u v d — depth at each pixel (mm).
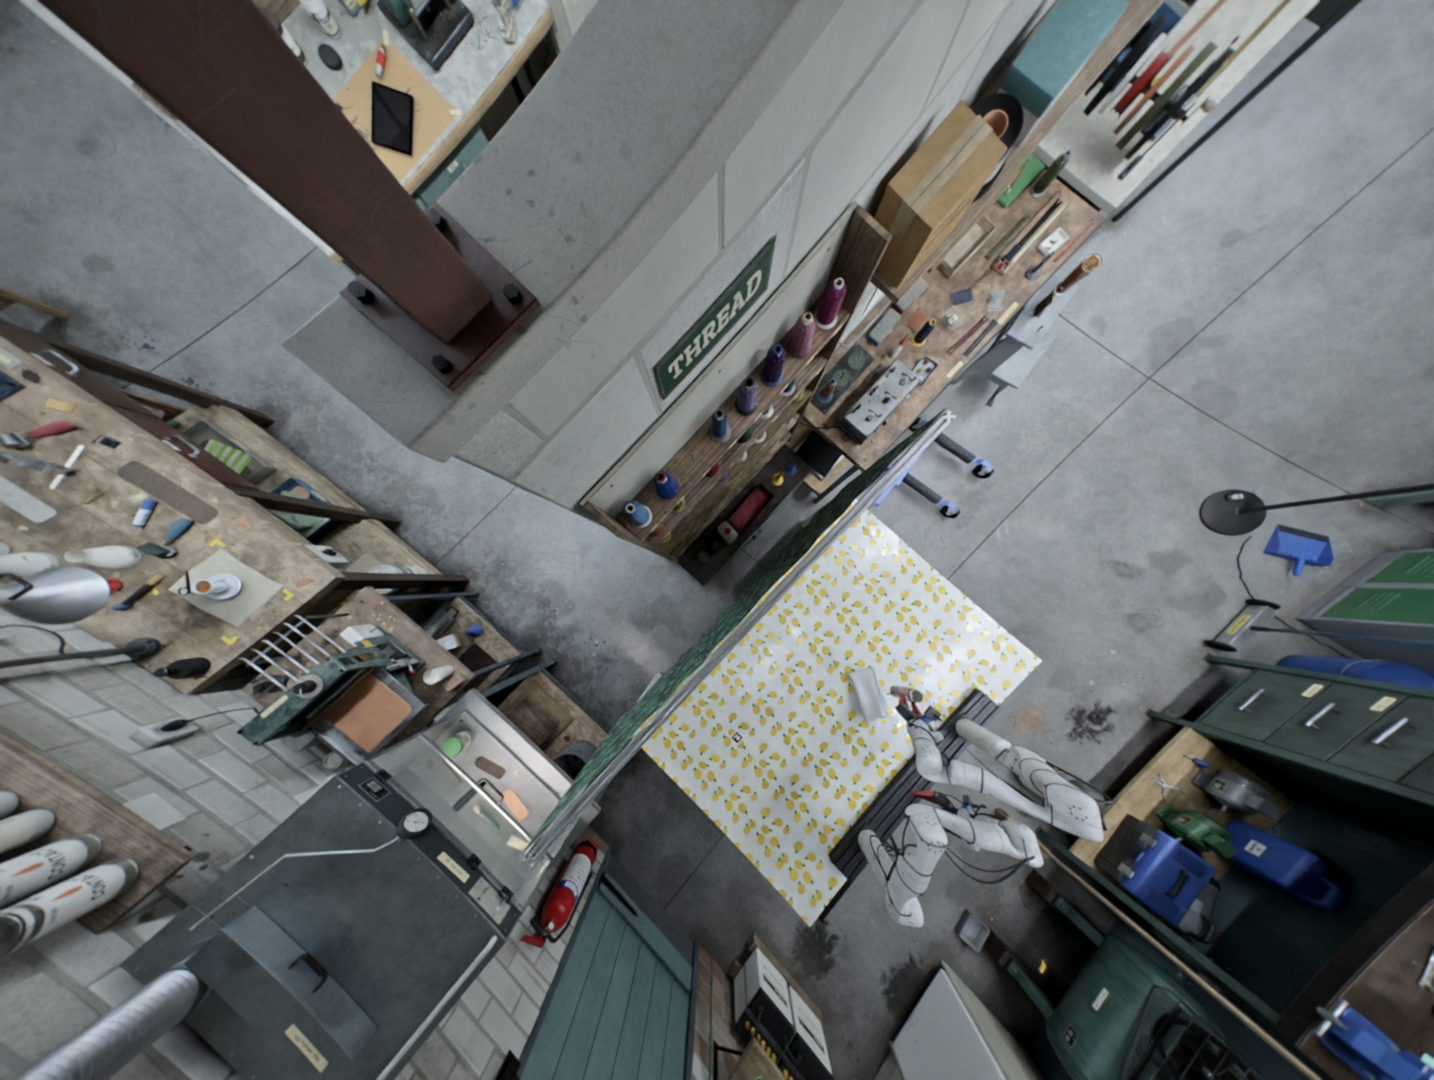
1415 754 1927
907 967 2469
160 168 2724
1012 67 974
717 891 2484
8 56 2743
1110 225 2743
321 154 281
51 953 1203
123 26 230
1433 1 2791
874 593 1737
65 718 1517
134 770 1491
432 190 1917
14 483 1750
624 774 2522
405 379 412
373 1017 1189
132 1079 1147
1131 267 2728
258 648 1754
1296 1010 1673
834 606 1732
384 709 1642
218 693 1780
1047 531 2628
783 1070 2184
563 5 2032
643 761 2527
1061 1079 2327
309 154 278
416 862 1208
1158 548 2624
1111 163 1829
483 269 411
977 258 1809
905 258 961
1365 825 2188
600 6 434
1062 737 2551
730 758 1691
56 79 2741
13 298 2553
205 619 1723
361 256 320
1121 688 2571
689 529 1613
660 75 431
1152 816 2349
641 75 431
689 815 2509
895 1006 2459
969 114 890
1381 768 1942
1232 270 2723
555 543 2609
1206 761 2368
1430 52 2778
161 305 2680
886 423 1692
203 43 242
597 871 2294
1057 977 2476
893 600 1735
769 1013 2195
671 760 1689
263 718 1514
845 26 528
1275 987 2101
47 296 2676
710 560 2006
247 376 2661
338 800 1218
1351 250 2725
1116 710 2563
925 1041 2302
